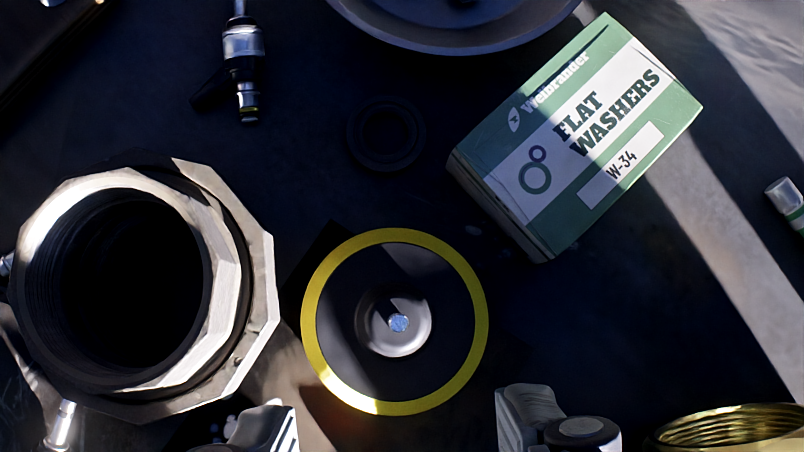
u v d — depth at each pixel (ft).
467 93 1.027
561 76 0.875
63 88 1.135
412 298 0.768
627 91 0.854
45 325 0.763
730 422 0.793
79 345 0.805
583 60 0.877
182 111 1.088
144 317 0.993
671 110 0.837
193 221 0.742
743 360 0.838
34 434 0.957
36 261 0.789
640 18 1.021
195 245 1.017
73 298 0.866
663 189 0.934
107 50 1.144
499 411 0.459
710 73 0.975
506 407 0.442
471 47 0.923
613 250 0.920
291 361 0.942
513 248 0.945
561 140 0.849
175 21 1.142
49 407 0.968
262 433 0.447
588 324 0.894
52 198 0.774
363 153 1.002
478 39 0.953
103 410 0.774
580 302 0.905
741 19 0.993
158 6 1.156
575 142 0.845
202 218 0.755
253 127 1.062
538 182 0.837
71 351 0.769
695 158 0.940
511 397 0.452
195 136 1.072
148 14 1.154
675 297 0.883
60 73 1.145
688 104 0.835
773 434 0.751
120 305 1.004
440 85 1.038
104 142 1.092
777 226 0.887
